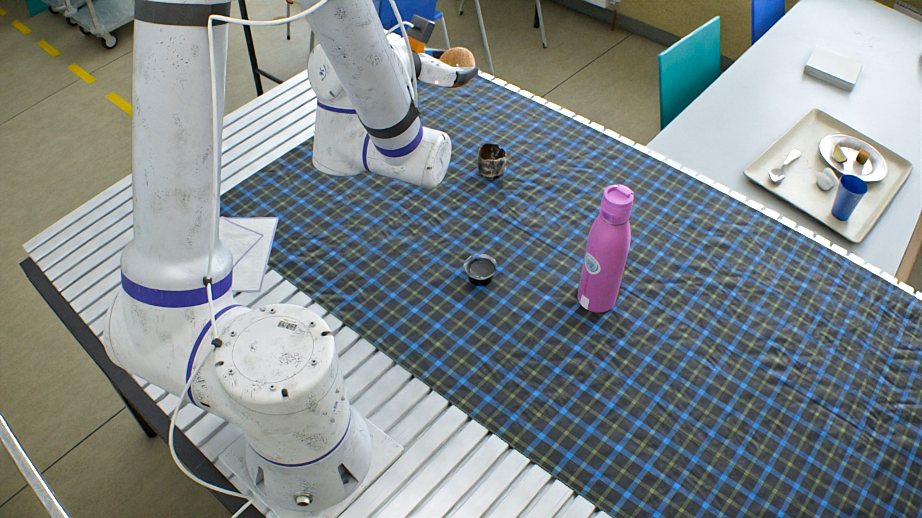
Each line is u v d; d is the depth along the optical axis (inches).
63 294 52.44
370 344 49.33
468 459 43.30
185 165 32.96
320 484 39.30
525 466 42.93
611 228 45.40
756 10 89.38
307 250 55.52
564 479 42.17
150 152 32.38
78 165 115.13
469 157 63.23
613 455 43.21
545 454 43.38
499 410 45.61
